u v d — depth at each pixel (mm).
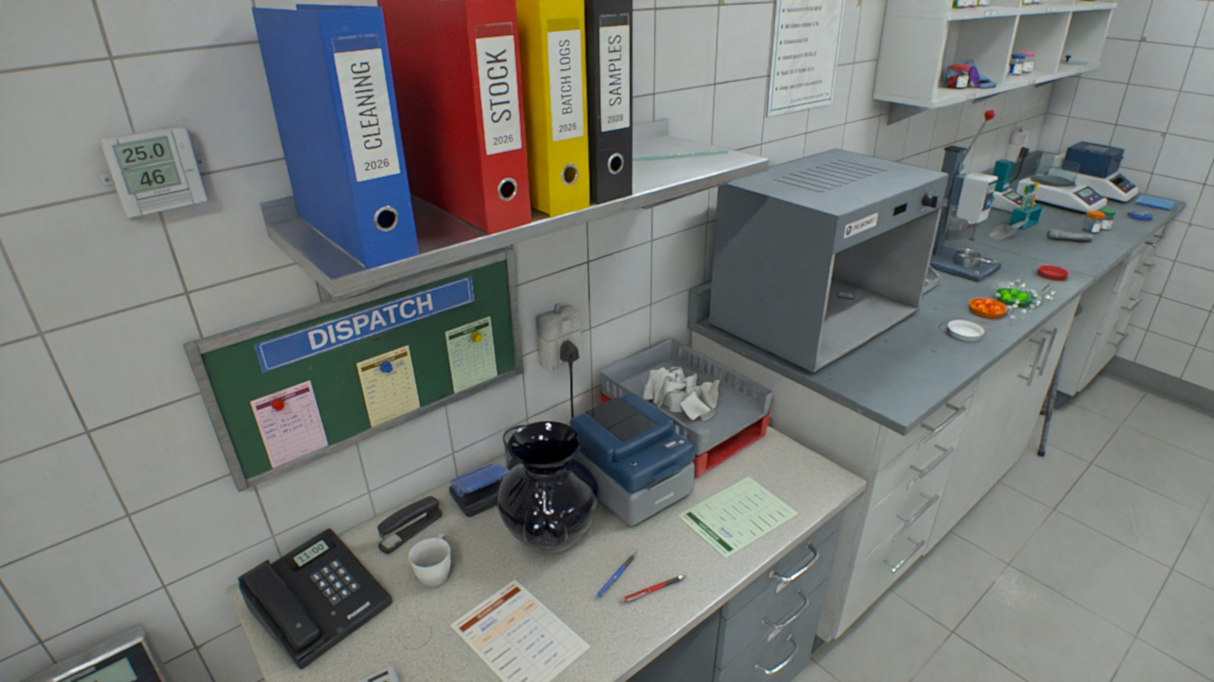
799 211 1496
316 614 1177
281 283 1133
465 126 956
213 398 1107
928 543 2123
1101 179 2769
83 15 831
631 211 1596
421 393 1384
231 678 1356
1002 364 1912
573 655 1142
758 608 1469
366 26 787
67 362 966
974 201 2043
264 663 1129
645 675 1763
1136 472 2618
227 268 1067
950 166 2077
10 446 954
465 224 1052
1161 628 1988
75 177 891
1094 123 2940
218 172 1008
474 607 1233
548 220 1069
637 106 1488
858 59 1955
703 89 1598
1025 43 2524
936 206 1645
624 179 1140
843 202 1501
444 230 1031
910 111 2110
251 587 1161
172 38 904
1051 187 2689
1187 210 2772
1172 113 2703
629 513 1372
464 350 1413
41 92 832
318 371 1219
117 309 985
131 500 1099
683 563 1318
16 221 865
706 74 1585
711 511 1440
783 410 1724
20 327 911
